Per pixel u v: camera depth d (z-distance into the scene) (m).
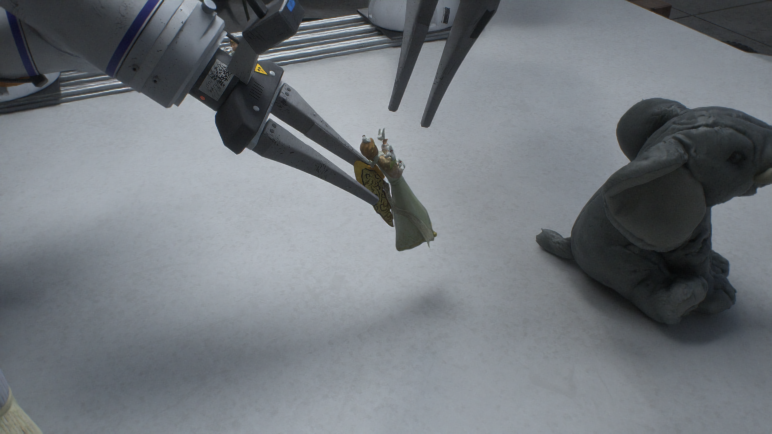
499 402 0.631
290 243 0.833
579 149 1.019
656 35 1.407
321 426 0.611
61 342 0.698
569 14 1.518
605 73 1.249
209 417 0.620
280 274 0.785
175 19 0.545
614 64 1.284
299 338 0.701
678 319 0.688
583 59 1.305
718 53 1.325
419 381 0.653
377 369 0.665
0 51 0.612
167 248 0.827
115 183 0.950
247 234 0.849
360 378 0.656
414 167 0.979
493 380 0.653
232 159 1.002
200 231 0.855
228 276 0.783
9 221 0.876
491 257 0.808
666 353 0.680
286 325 0.716
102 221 0.874
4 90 1.114
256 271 0.790
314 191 0.929
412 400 0.634
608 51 1.337
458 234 0.846
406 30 0.647
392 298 0.750
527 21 1.482
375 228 0.858
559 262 0.799
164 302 0.747
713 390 0.641
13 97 1.110
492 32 1.428
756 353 0.679
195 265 0.800
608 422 0.612
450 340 0.697
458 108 1.135
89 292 0.762
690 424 0.610
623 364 0.668
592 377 0.655
